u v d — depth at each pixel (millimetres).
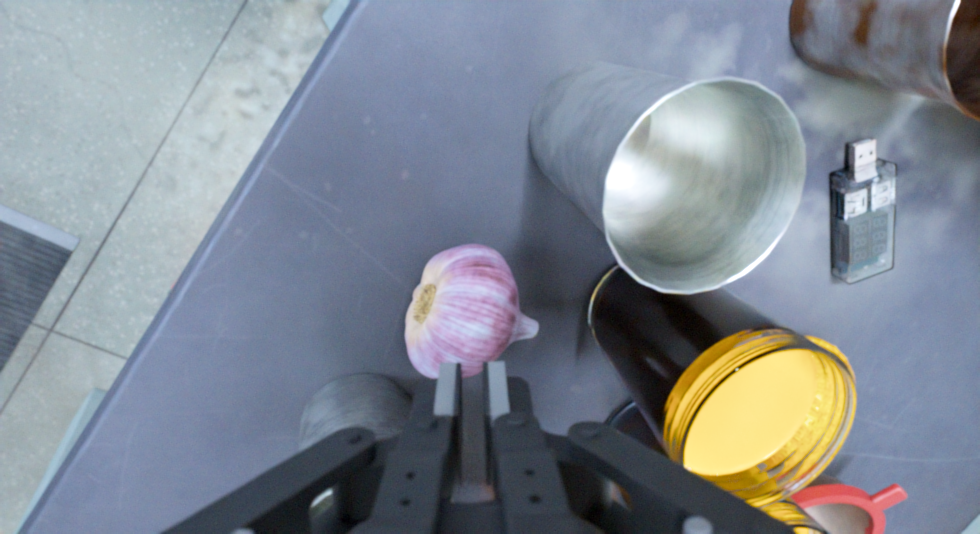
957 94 263
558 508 128
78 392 1147
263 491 143
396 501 131
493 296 259
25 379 1115
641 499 145
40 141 992
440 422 171
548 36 276
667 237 254
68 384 1137
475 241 302
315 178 273
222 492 316
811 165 335
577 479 162
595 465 156
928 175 357
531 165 296
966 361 422
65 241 1049
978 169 365
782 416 262
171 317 279
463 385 329
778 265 353
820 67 302
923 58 237
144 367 284
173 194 1068
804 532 293
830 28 277
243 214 271
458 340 256
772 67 309
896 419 425
